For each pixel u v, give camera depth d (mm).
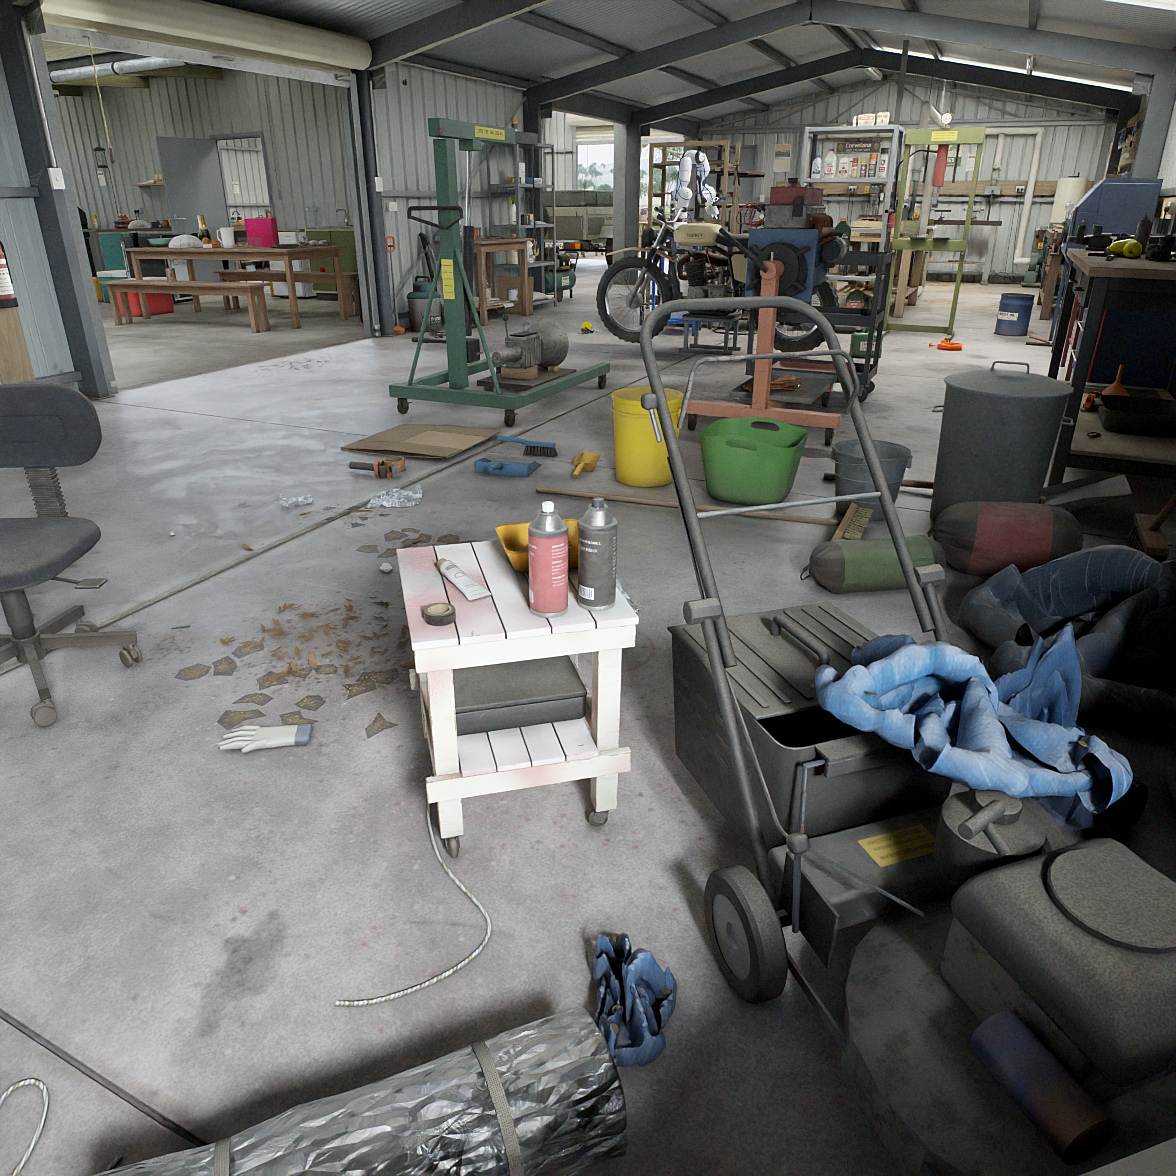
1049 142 12106
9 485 3635
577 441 4236
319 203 11091
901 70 9295
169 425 4622
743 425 3510
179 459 3987
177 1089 1121
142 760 1805
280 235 10760
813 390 4615
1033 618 2203
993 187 12436
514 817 1635
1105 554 2033
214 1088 1123
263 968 1307
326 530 3092
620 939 1269
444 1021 1221
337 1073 1145
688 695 1554
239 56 5832
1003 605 2234
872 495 1492
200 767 1782
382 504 3358
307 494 3482
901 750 1240
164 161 10878
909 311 9466
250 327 8454
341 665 2168
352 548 2927
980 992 1007
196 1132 1067
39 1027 1205
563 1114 961
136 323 8905
